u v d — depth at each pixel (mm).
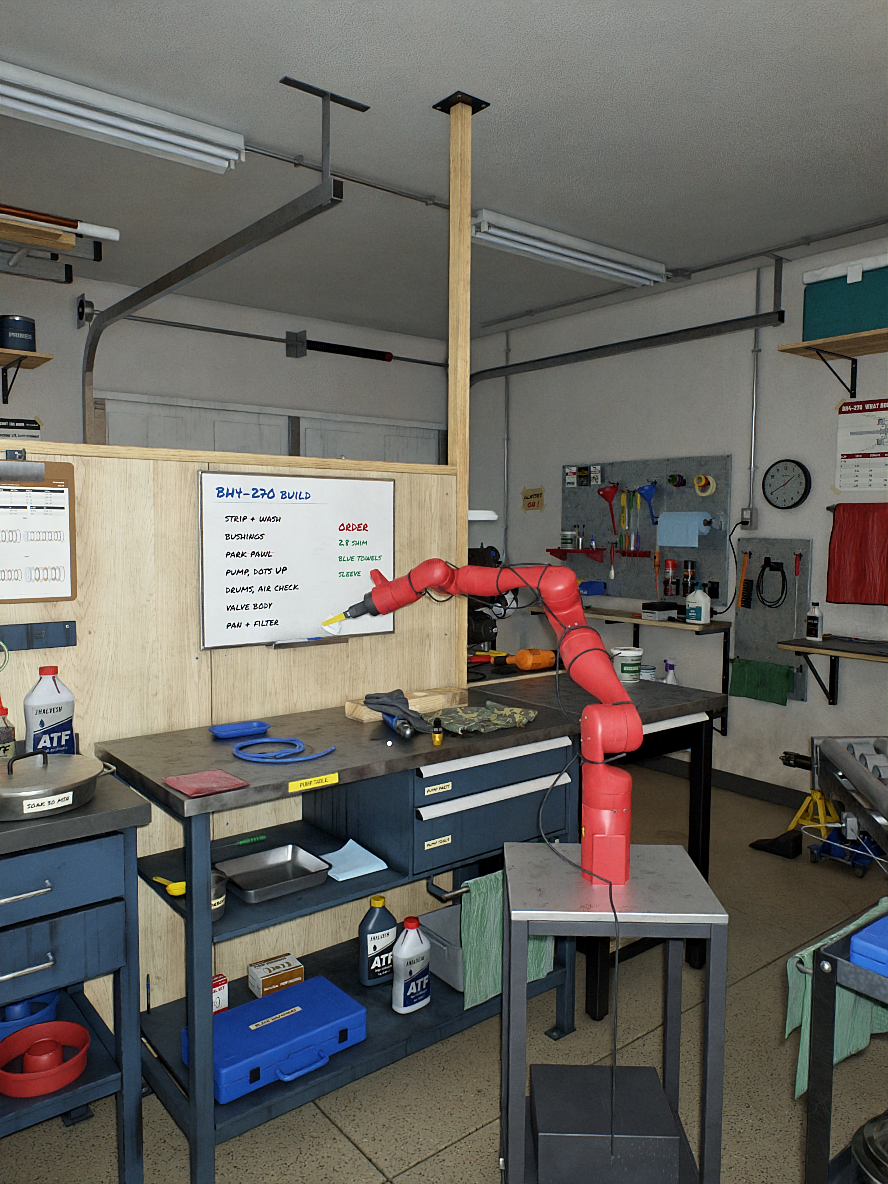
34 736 1937
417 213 3694
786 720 4438
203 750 2043
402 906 2753
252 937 2426
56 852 1629
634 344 4992
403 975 2188
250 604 2345
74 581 2022
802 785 4384
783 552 4393
